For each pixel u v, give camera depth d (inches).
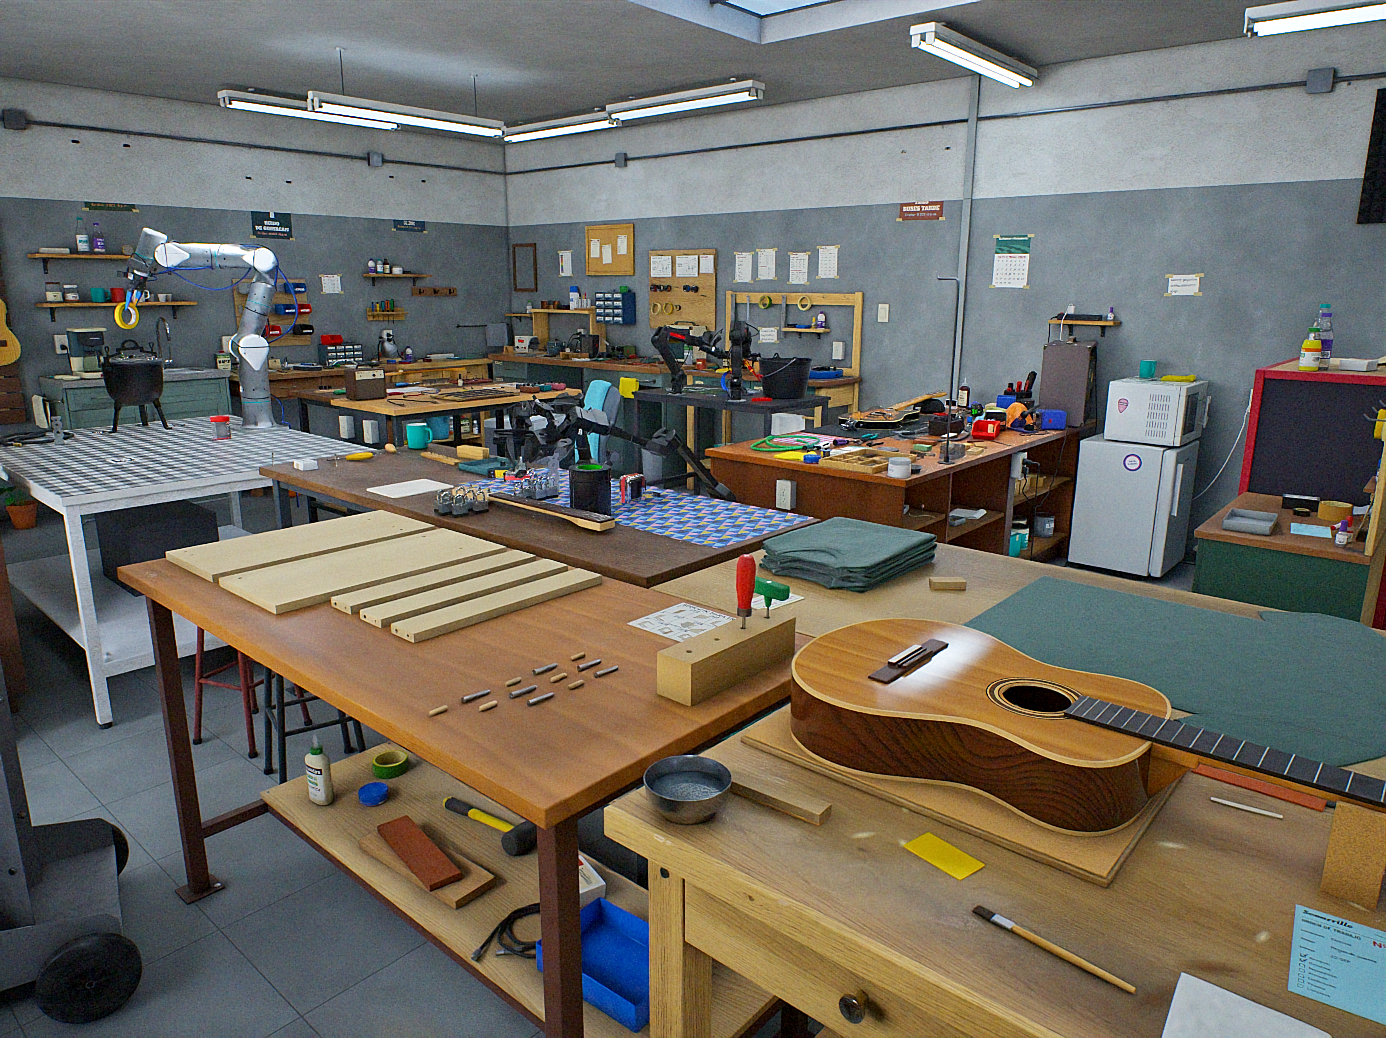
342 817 89.75
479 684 58.26
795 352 259.39
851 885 38.84
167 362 249.82
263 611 70.98
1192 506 198.81
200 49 191.82
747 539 92.01
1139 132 192.68
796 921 37.46
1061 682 48.89
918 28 166.78
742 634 59.39
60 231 229.27
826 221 245.53
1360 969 33.89
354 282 290.47
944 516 153.61
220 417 157.20
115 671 122.43
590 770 47.99
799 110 244.88
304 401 217.04
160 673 83.85
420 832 84.69
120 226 239.09
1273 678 59.20
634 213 289.87
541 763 48.67
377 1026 73.71
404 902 77.41
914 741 45.55
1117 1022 31.52
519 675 59.65
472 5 161.85
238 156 258.26
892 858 40.69
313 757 91.05
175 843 97.70
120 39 183.58
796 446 164.02
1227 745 41.62
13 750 79.90
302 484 119.46
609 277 302.03
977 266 220.74
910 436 177.54
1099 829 41.41
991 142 213.28
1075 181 202.75
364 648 63.89
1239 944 35.29
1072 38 180.56
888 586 77.79
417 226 303.88
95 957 72.54
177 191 247.94
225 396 248.75
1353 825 37.23
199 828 88.45
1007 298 217.35
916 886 38.78
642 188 285.87
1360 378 121.50
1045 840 41.23
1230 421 191.13
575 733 51.96
